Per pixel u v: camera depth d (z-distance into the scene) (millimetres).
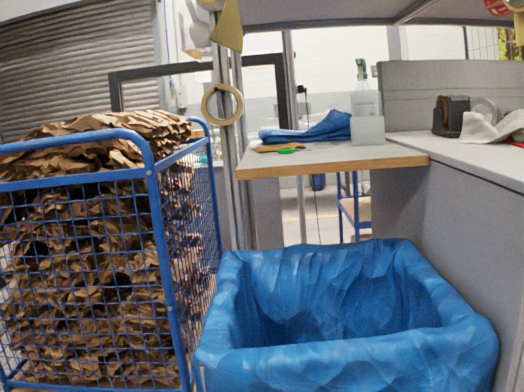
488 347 624
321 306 1120
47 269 1233
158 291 1257
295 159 1050
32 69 5342
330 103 5533
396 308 1078
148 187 1090
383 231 1493
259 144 1535
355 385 641
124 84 5406
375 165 960
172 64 2711
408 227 1185
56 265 1237
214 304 832
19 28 5212
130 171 1087
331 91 5500
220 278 977
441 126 1252
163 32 5350
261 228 2688
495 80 1450
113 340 1198
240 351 657
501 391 629
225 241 2708
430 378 630
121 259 1261
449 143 1059
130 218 1317
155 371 1296
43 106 5453
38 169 1178
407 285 961
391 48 5365
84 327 1292
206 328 746
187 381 1215
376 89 5486
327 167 962
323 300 1116
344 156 1032
